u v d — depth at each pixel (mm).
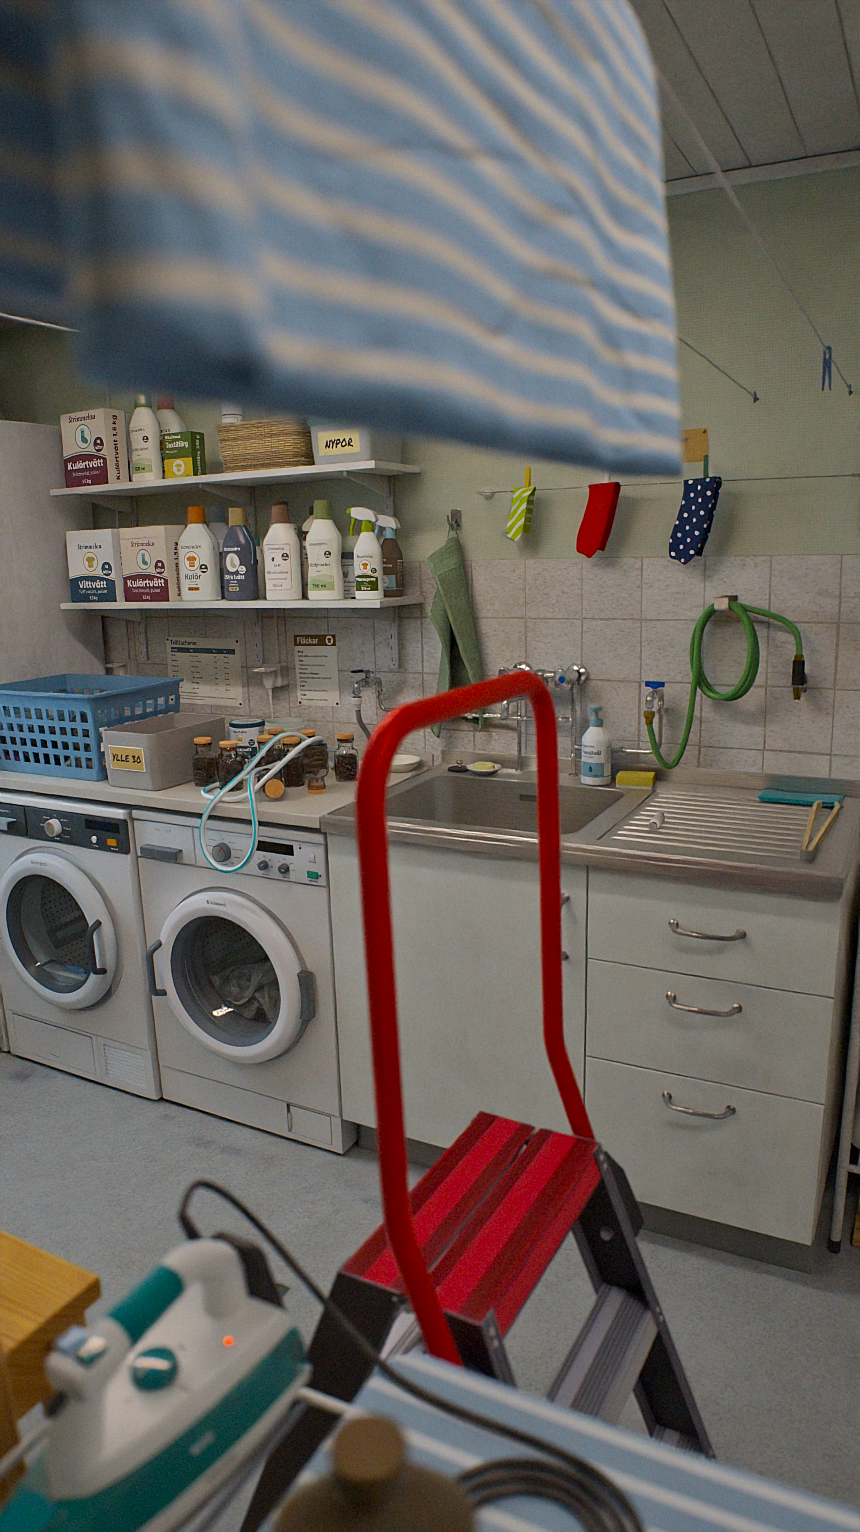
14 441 2815
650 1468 618
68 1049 2804
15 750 2742
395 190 314
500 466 2477
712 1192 1950
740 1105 1885
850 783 2219
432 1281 1036
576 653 2483
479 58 359
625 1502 588
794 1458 1539
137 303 202
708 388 2205
